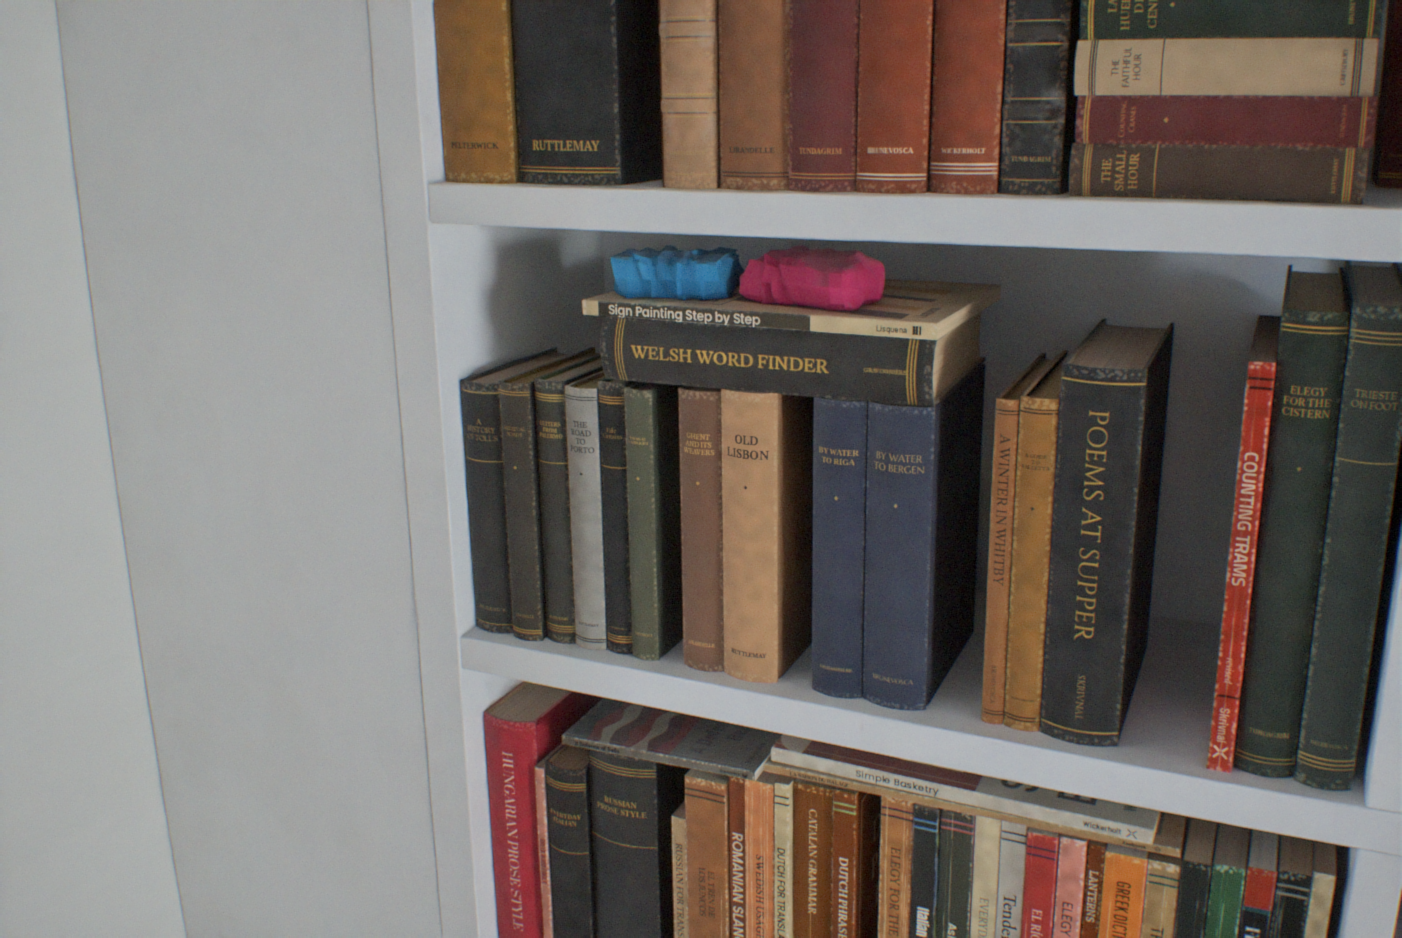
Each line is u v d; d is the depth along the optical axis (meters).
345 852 1.000
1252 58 0.620
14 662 0.931
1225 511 0.884
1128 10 0.635
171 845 1.091
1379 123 0.753
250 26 0.838
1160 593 0.917
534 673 0.878
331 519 0.918
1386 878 0.677
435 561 0.887
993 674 0.759
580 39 0.765
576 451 0.837
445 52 0.802
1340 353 0.641
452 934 0.973
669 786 0.909
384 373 0.865
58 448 0.950
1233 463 0.874
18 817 0.945
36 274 0.918
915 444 0.740
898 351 0.729
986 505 0.953
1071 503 0.711
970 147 0.687
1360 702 0.676
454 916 0.967
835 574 0.781
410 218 0.823
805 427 0.824
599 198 0.766
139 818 1.055
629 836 0.903
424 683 0.920
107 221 0.935
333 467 0.905
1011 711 0.760
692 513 0.813
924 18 0.679
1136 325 0.877
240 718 1.010
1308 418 0.651
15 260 0.900
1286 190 0.628
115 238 0.936
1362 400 0.636
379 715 0.947
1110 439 0.692
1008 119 0.681
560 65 0.774
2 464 0.907
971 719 0.774
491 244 0.885
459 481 0.878
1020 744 0.745
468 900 0.956
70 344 0.951
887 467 0.749
